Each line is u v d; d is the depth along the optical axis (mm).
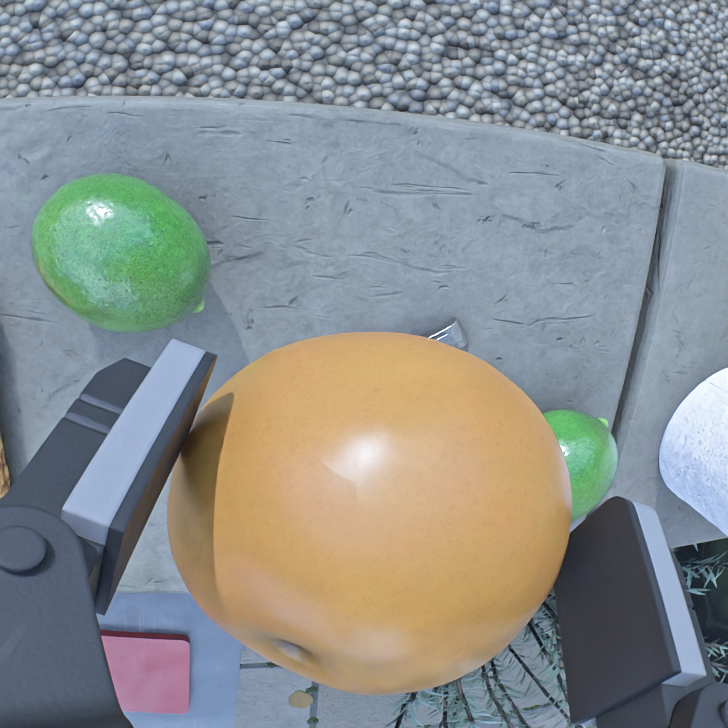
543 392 290
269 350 253
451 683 507
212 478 84
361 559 74
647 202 264
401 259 251
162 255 182
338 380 86
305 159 228
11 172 204
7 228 211
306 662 89
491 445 82
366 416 81
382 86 642
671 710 66
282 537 76
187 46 582
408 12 614
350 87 636
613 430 321
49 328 230
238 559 78
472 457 80
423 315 262
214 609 86
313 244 241
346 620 75
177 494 90
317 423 81
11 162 203
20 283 220
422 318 262
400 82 644
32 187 208
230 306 243
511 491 81
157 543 276
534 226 257
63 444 66
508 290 266
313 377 87
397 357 90
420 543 75
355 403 82
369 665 80
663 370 302
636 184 260
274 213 233
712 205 273
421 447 79
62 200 175
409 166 237
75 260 174
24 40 537
